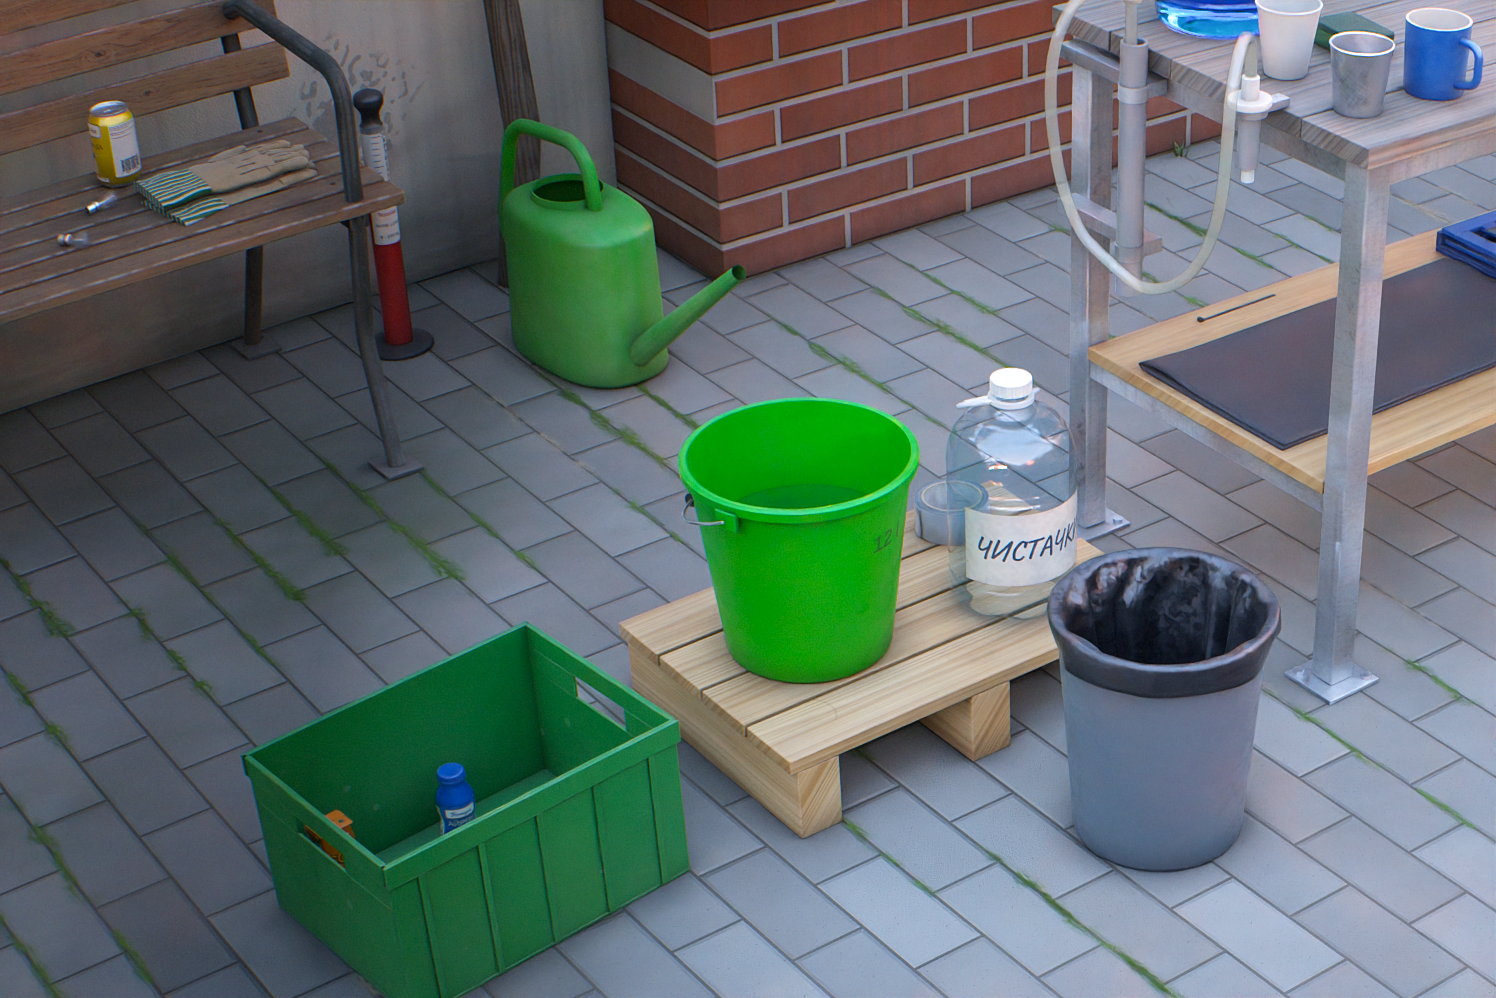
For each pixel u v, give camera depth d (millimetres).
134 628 3442
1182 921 3107
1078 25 3342
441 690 3058
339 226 4174
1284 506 3909
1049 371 4206
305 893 2923
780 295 4367
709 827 3185
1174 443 4041
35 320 3860
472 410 3984
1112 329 4342
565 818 2912
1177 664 2977
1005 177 4703
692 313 3887
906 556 3497
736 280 3785
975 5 4464
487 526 3712
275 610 3501
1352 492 3355
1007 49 4562
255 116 3779
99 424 3884
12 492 3707
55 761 3190
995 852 3187
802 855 3155
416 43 4115
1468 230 3940
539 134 3975
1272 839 3249
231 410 3941
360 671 3398
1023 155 4708
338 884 2842
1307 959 3068
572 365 4044
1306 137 3111
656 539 3713
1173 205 4768
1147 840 3143
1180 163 4928
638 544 3699
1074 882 3152
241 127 3963
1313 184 4890
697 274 4414
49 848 3050
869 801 3251
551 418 3979
